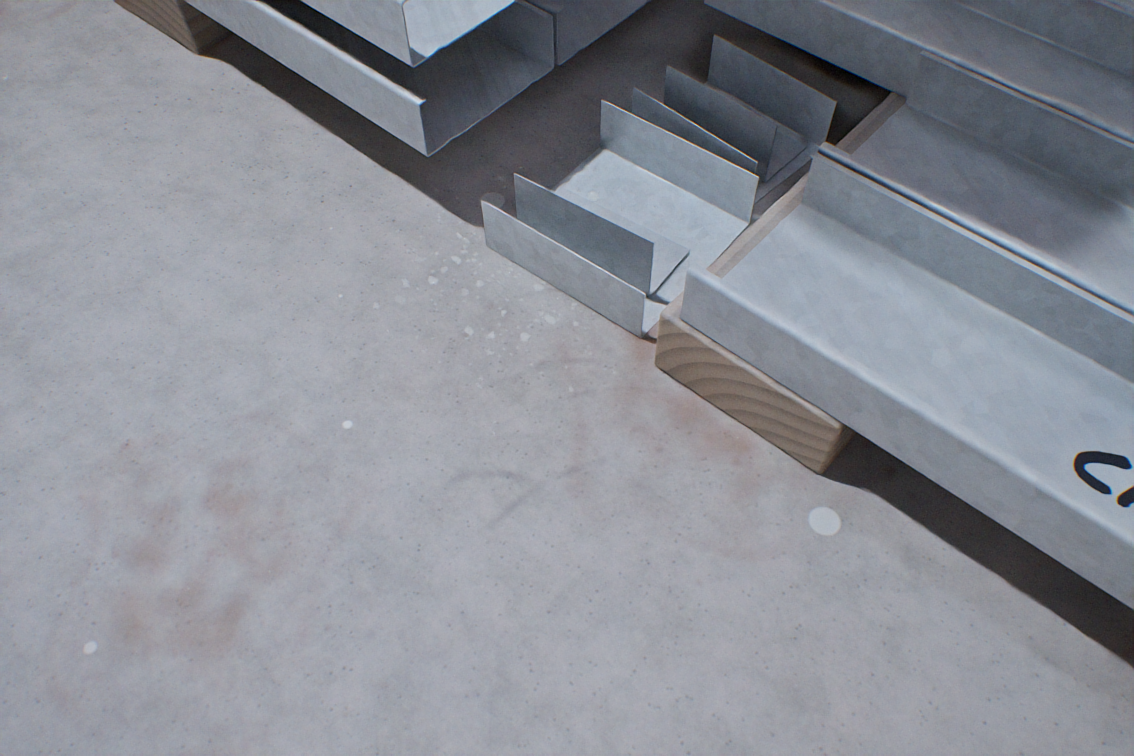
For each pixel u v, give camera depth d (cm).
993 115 44.4
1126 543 30.1
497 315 44.5
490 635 35.5
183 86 54.7
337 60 45.2
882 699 34.0
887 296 39.9
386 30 40.6
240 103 53.8
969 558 37.1
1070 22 48.6
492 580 36.8
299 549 37.6
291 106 53.6
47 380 42.6
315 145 51.6
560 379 42.3
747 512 38.4
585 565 37.1
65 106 53.8
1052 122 42.7
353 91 46.1
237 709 34.0
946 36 50.4
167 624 35.9
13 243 47.6
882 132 46.0
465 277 45.9
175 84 54.8
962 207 42.9
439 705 34.0
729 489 39.0
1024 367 37.7
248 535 38.0
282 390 42.1
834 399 35.6
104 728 33.7
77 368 43.0
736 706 33.9
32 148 51.7
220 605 36.3
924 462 34.3
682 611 36.0
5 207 49.1
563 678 34.5
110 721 33.8
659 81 54.5
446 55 49.9
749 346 37.2
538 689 34.3
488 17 43.2
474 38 50.7
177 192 49.6
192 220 48.4
